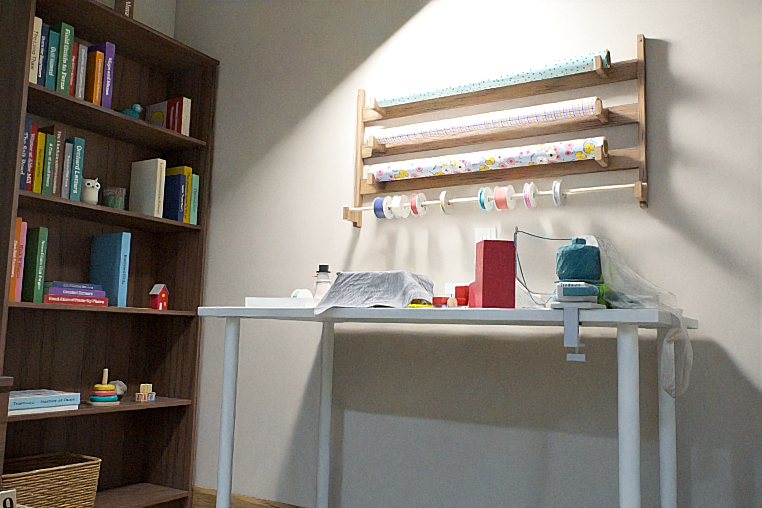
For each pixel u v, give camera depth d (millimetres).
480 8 2222
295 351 2460
